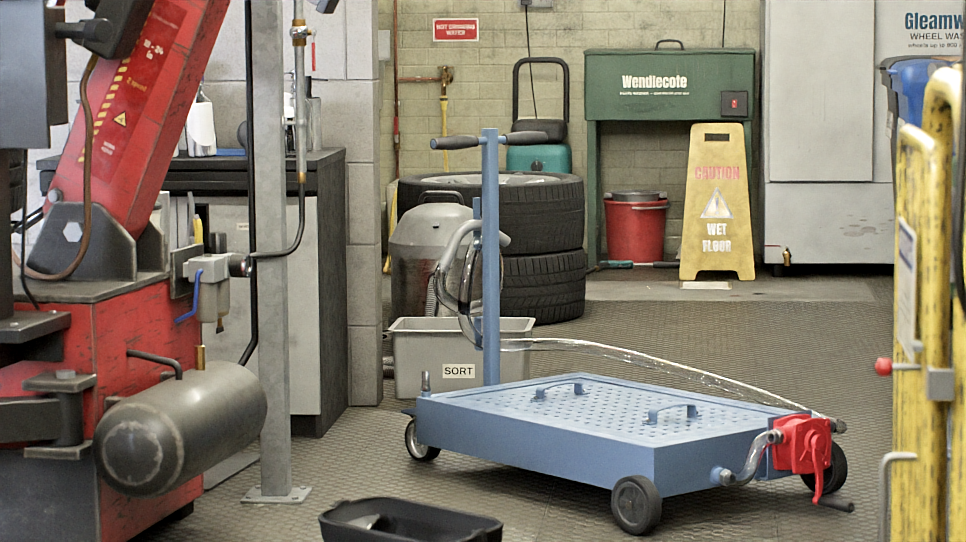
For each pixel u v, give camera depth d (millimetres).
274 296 5021
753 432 4903
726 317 7876
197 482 4920
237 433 4555
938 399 2925
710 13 9685
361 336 6198
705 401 5263
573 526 4802
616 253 9436
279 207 4995
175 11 4466
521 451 5047
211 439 4403
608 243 9496
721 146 8962
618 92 9246
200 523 4858
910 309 3114
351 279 6181
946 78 3085
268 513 4947
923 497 2999
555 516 4895
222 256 4811
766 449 4934
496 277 5488
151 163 4534
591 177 9312
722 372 6735
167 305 4725
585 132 9800
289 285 5720
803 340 7340
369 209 6152
